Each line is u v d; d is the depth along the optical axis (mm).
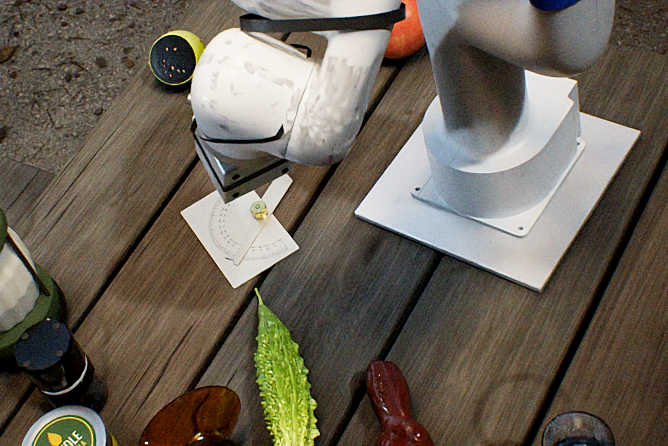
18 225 1300
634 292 1052
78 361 1067
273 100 804
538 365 1032
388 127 1251
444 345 1068
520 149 1080
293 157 830
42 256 1262
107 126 1363
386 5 784
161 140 1326
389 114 1262
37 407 1140
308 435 996
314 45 1360
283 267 1170
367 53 788
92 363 1105
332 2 776
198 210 1244
